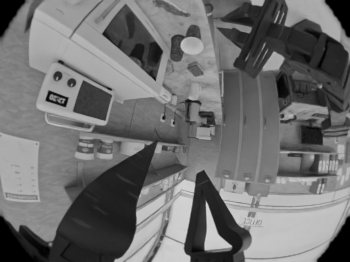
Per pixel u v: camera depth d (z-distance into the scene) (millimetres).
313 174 1020
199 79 704
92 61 225
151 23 335
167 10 269
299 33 57
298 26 179
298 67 82
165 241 2073
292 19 174
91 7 132
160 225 2102
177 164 1616
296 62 77
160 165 1229
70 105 248
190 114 1056
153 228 1830
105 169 610
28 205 165
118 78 314
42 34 93
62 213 320
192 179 2007
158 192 1219
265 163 1197
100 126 576
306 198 1157
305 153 1122
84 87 281
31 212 165
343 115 64
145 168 55
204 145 2048
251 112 1405
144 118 935
